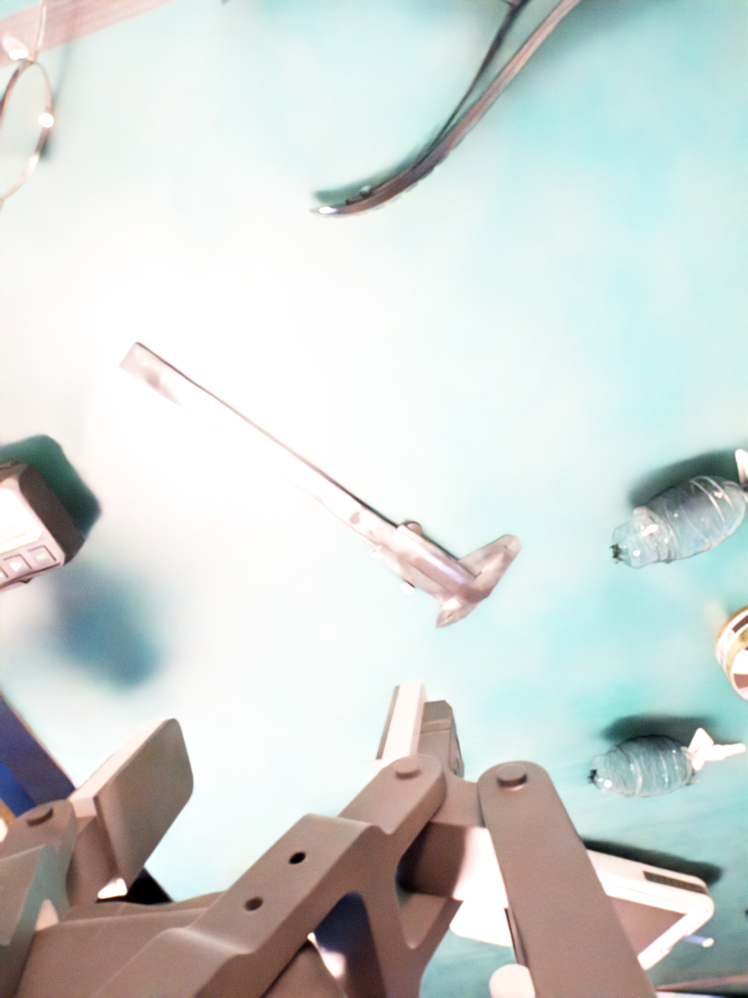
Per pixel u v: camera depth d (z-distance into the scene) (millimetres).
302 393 339
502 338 325
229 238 301
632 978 72
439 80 271
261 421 346
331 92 273
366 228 299
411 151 284
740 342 328
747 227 301
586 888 85
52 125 278
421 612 412
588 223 299
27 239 300
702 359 332
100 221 296
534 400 342
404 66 268
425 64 268
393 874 104
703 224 300
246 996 78
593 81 272
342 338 324
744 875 559
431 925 111
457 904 118
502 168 288
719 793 504
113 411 342
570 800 506
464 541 386
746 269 310
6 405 340
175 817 165
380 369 333
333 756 478
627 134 282
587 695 450
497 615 414
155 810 158
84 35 262
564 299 316
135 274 308
